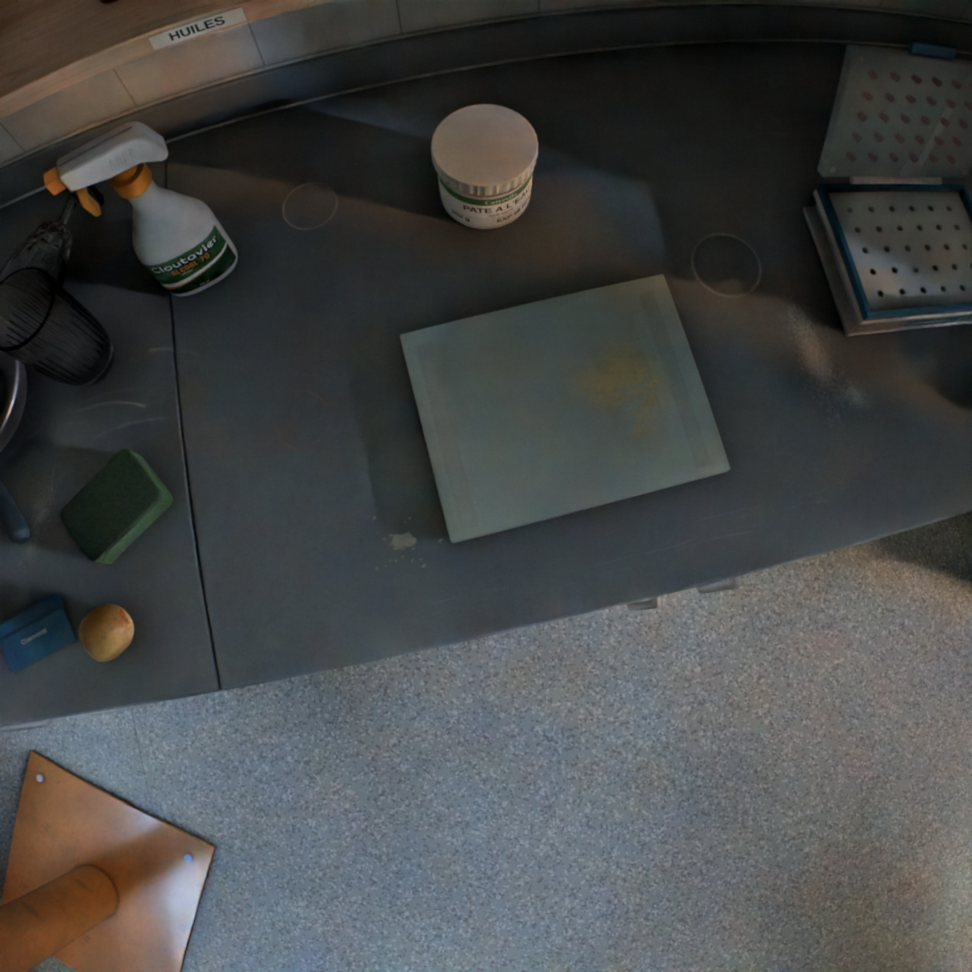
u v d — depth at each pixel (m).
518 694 1.471
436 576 0.621
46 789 1.409
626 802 1.427
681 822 1.418
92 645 0.569
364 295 0.671
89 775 1.430
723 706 1.463
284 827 1.416
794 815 1.416
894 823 1.406
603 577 0.621
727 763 1.440
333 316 0.667
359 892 1.391
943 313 0.621
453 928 1.376
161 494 0.607
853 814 1.413
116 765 1.436
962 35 0.714
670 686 1.472
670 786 1.433
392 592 0.619
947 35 0.717
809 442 0.643
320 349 0.661
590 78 0.721
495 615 0.615
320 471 0.639
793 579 1.513
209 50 0.609
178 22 0.390
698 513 0.631
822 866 1.392
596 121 0.710
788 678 1.473
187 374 0.657
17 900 1.083
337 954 1.362
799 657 1.481
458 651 1.488
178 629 0.612
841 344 0.662
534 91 0.717
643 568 0.622
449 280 0.673
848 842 1.401
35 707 0.597
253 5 0.398
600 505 0.632
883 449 0.642
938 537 1.528
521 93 0.717
